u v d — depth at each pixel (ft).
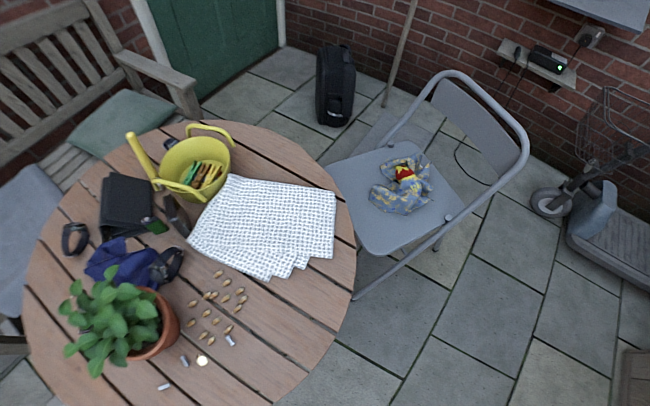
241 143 2.288
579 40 3.463
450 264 4.343
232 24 5.300
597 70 3.748
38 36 2.650
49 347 1.414
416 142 5.496
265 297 1.703
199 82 5.509
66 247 1.590
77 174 3.148
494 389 3.420
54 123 3.204
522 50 4.069
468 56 4.889
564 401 3.321
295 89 6.134
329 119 5.402
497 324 3.889
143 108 3.345
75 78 3.189
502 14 3.981
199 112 3.631
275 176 2.138
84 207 1.912
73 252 1.672
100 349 0.937
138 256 1.716
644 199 4.685
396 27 5.219
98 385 1.346
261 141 2.299
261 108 5.791
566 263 4.415
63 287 1.603
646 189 4.537
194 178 2.036
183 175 2.087
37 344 1.415
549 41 3.871
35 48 2.806
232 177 1.933
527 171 5.386
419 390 3.421
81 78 3.433
